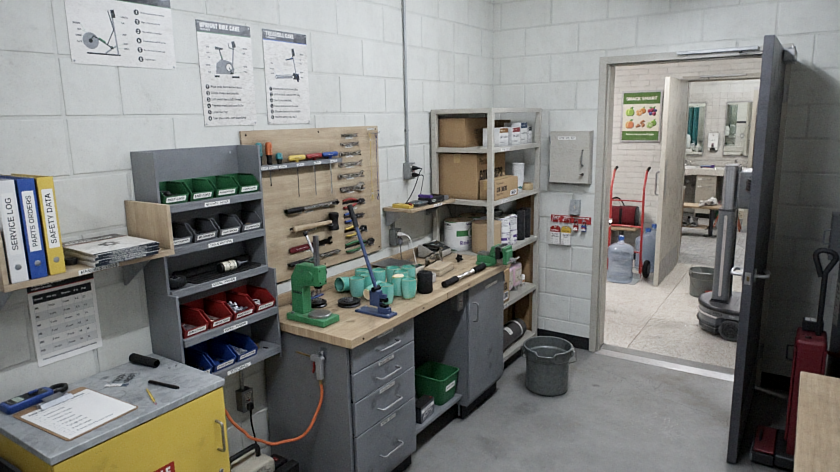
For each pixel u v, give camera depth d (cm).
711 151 1017.9
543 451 318.7
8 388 193.2
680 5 378.1
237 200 243.9
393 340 275.2
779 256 370.9
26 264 172.0
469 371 343.7
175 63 232.2
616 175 723.8
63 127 200.2
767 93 267.3
